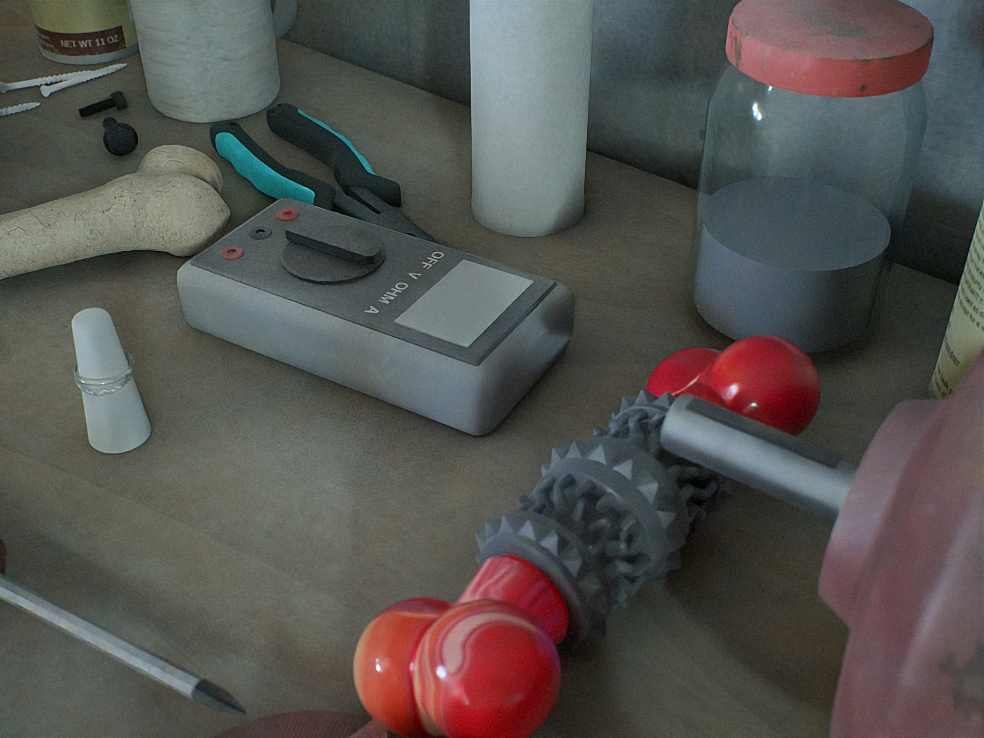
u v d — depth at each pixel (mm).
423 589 372
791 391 378
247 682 344
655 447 355
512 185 531
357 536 391
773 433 288
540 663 290
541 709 291
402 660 307
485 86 510
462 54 652
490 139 523
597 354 471
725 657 350
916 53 392
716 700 337
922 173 504
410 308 439
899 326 486
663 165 595
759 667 347
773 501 403
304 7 723
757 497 405
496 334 426
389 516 398
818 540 388
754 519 396
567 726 331
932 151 496
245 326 460
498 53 496
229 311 460
